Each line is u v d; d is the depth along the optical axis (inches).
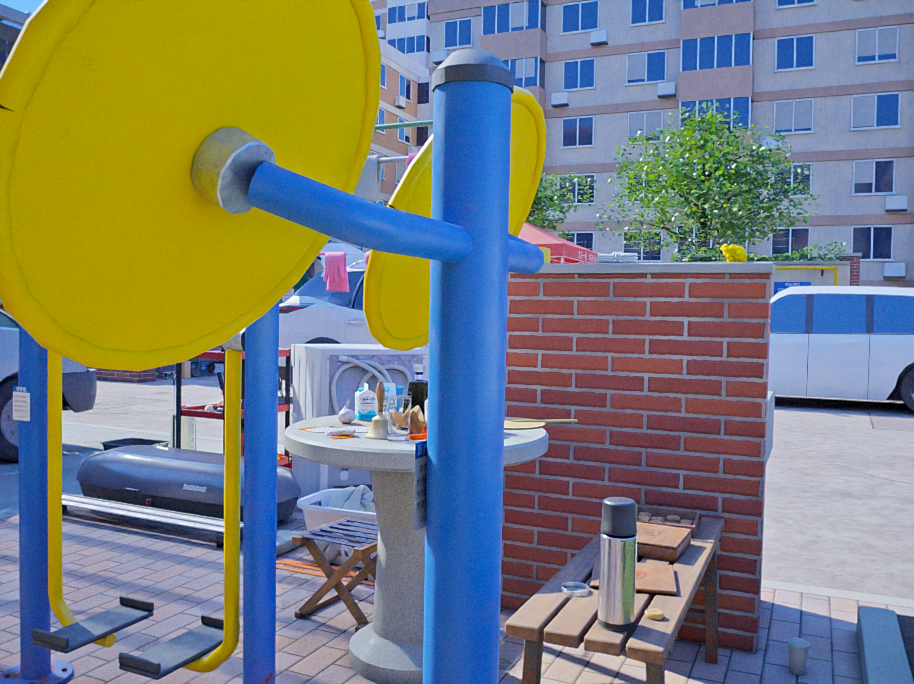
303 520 160.23
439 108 39.28
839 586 125.87
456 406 38.87
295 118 34.14
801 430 304.72
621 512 63.68
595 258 585.72
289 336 354.76
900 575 131.64
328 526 114.03
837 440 280.66
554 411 110.09
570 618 66.58
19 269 26.26
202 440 254.51
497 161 38.91
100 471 162.15
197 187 30.99
